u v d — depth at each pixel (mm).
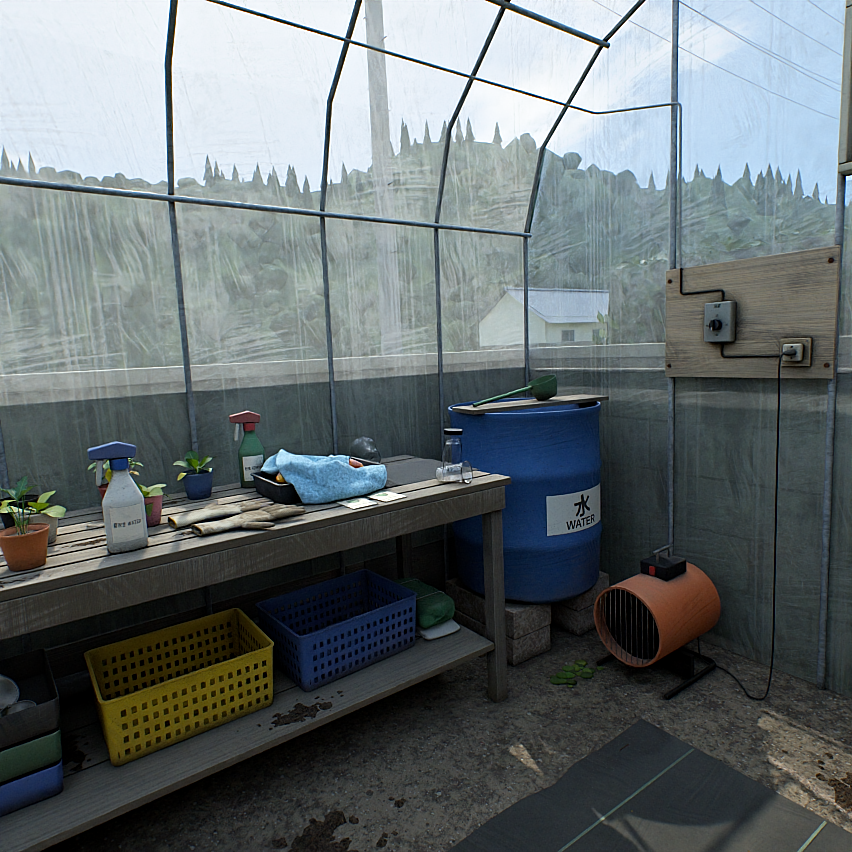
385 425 2436
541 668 2081
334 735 1769
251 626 1698
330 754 1687
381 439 2430
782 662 2055
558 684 1979
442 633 1916
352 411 2342
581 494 2099
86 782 1335
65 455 1785
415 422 2523
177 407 1960
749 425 2073
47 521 1347
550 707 1857
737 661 2073
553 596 2109
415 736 1748
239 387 2074
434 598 1952
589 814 1432
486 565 1858
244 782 1593
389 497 1630
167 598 1988
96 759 1410
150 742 1456
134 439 1892
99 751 1438
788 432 1973
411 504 1617
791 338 1820
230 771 1638
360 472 1696
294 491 1614
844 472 1855
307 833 1414
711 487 2210
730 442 2134
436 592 1981
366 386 2370
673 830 1376
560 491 2058
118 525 1260
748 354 1937
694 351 2085
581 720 1787
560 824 1406
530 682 1998
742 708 1813
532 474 2039
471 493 1740
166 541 1339
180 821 1471
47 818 1236
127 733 1379
